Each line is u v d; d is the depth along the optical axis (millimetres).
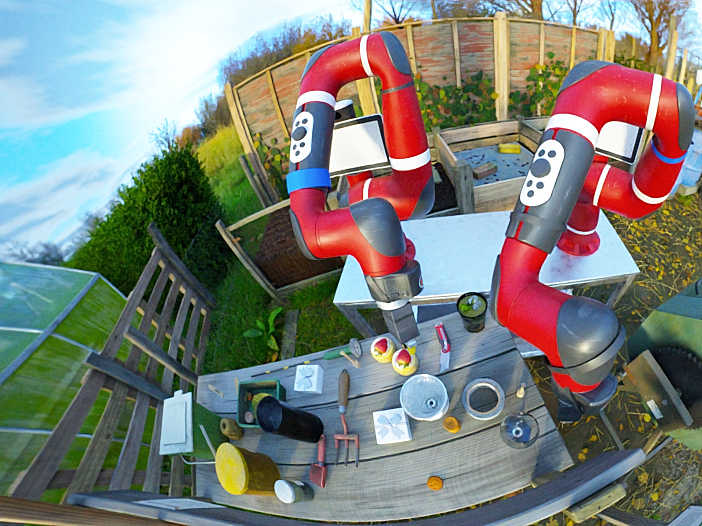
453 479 477
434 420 590
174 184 1069
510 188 1936
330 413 580
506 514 206
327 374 666
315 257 393
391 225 395
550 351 297
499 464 505
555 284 872
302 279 1800
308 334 1596
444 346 725
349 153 633
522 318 322
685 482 769
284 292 1774
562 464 491
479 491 454
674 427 534
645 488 832
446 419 543
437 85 2073
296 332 1599
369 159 658
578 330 266
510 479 475
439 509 415
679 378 579
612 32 1807
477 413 567
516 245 357
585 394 309
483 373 684
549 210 345
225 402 511
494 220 1113
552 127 358
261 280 1582
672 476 833
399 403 620
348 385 633
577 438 1137
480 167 2009
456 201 1941
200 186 1392
